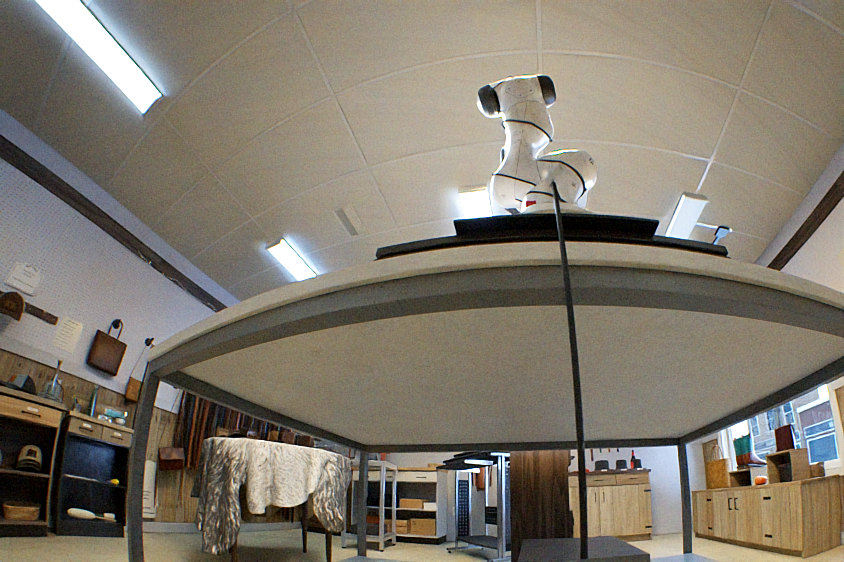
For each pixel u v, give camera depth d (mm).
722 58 582
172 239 1257
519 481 1646
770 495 1808
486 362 632
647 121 1181
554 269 345
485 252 344
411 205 1887
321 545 2664
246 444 1353
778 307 324
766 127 909
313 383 686
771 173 1249
